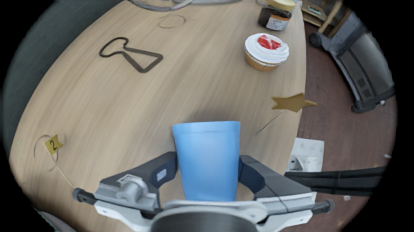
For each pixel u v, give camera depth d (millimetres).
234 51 265
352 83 1118
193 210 66
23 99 216
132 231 166
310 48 1403
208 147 152
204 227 54
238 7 321
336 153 1031
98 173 194
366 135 1078
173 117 224
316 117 1136
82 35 290
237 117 225
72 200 175
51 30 207
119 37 272
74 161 198
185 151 154
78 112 224
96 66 254
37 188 173
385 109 1188
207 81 243
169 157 158
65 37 258
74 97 233
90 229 159
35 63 214
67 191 180
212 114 226
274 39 227
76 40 285
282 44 213
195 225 55
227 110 228
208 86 240
